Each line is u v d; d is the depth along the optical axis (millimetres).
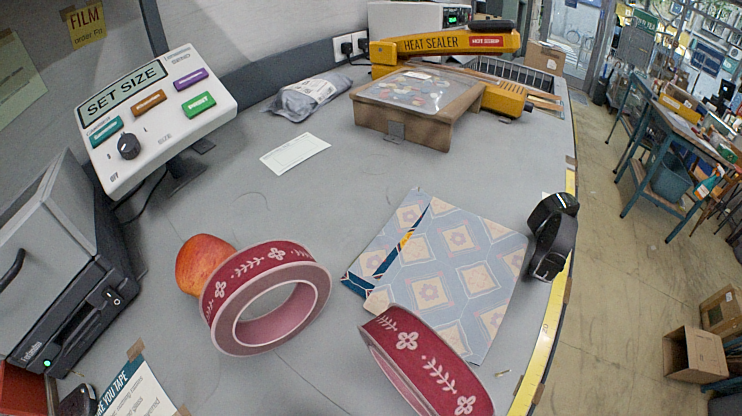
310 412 158
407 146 409
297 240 286
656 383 516
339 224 300
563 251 175
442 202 292
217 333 133
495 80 472
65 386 110
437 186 338
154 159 253
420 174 357
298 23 621
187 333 200
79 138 275
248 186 361
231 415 148
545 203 230
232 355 190
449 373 97
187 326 206
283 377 179
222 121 332
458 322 200
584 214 1352
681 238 1048
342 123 479
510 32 374
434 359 102
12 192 158
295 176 370
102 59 257
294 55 630
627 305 866
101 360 153
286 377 179
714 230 990
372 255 261
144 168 246
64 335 131
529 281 228
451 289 223
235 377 175
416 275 237
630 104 2265
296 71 663
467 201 315
